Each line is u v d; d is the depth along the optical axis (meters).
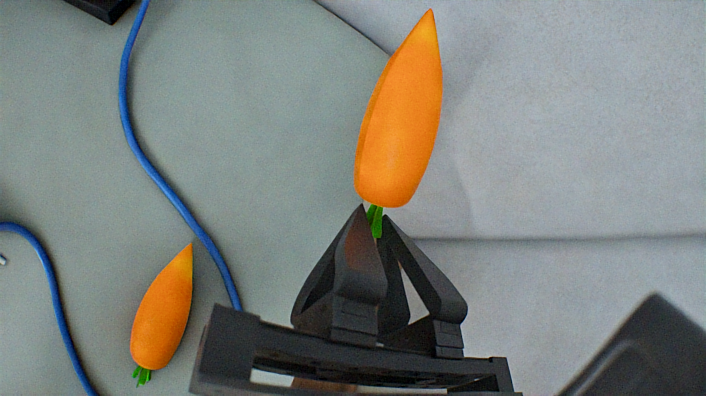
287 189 0.278
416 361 0.105
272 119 0.275
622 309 0.462
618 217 0.468
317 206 0.292
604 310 0.498
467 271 0.917
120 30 0.200
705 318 0.287
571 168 0.419
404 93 0.131
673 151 0.264
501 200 0.629
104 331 0.182
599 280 0.540
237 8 0.261
